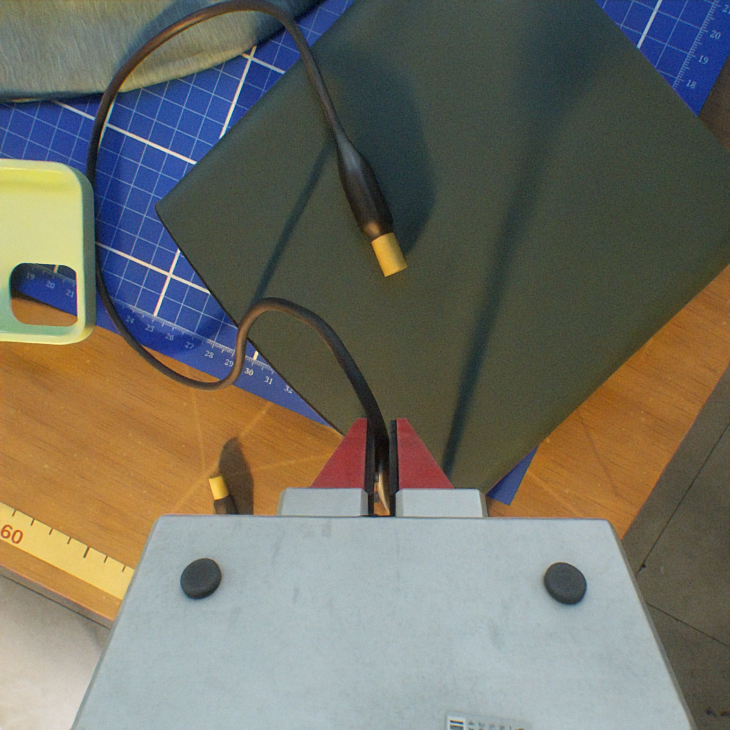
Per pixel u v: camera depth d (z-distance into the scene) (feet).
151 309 0.786
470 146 0.573
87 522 0.839
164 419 0.814
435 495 0.364
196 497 0.826
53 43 0.736
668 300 0.586
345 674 0.234
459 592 0.263
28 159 0.770
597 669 0.234
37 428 0.826
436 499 0.362
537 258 0.584
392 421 0.469
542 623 0.250
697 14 0.706
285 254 0.598
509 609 0.255
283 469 0.814
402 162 0.579
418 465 0.410
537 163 0.571
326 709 0.223
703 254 0.577
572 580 0.260
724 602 3.495
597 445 0.786
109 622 3.729
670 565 3.485
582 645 0.242
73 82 0.740
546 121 0.566
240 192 0.595
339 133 0.557
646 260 0.580
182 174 0.762
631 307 0.587
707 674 3.555
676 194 0.570
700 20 0.706
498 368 0.602
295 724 0.219
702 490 3.419
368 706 0.224
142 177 0.765
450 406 0.609
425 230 0.584
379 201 0.554
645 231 0.576
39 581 0.855
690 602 3.506
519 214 0.578
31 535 0.845
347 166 0.552
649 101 0.559
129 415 0.816
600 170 0.570
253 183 0.593
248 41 0.725
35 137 0.766
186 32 0.722
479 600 0.259
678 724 0.218
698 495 3.424
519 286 0.588
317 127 0.582
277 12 0.602
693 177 0.568
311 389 0.610
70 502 0.837
